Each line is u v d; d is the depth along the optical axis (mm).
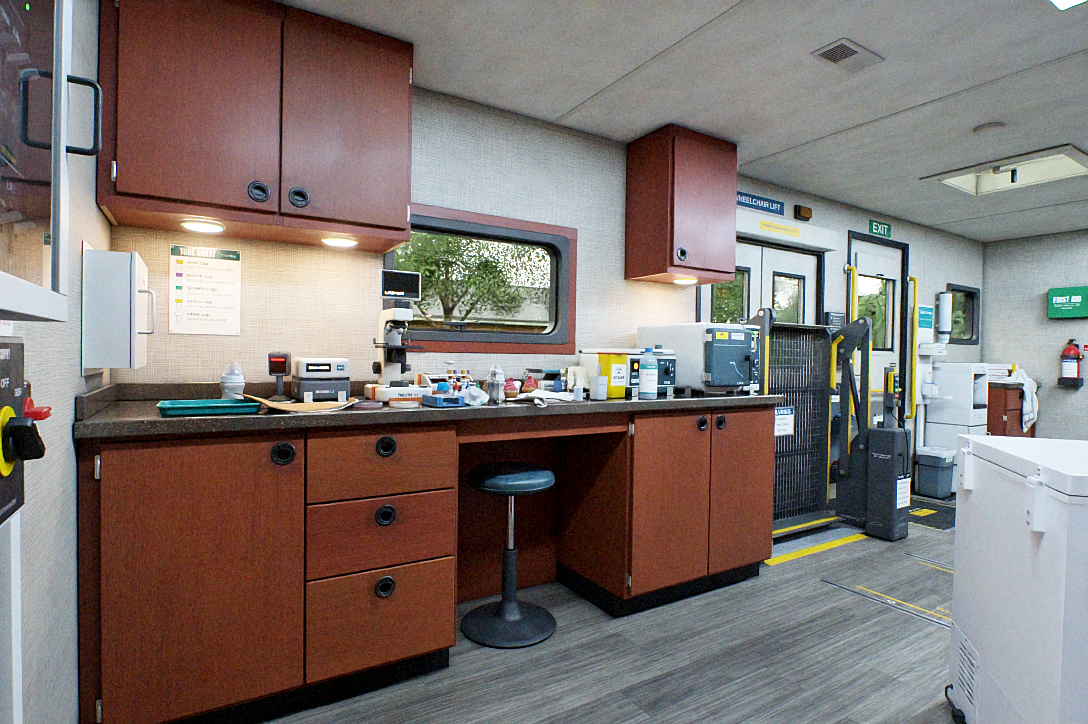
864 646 2063
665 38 1927
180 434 1429
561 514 2603
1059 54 1959
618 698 1733
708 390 2518
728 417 2479
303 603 1576
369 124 1886
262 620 1518
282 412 1546
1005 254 4988
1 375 612
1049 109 2392
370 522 1667
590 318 2799
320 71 1800
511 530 2178
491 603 2333
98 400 1478
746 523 2559
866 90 2268
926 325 4478
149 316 1852
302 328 2102
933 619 2283
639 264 2804
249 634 1502
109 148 1537
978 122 2544
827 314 3818
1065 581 1127
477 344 2473
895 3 1704
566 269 2707
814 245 3606
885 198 3788
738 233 3276
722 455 2464
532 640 2050
